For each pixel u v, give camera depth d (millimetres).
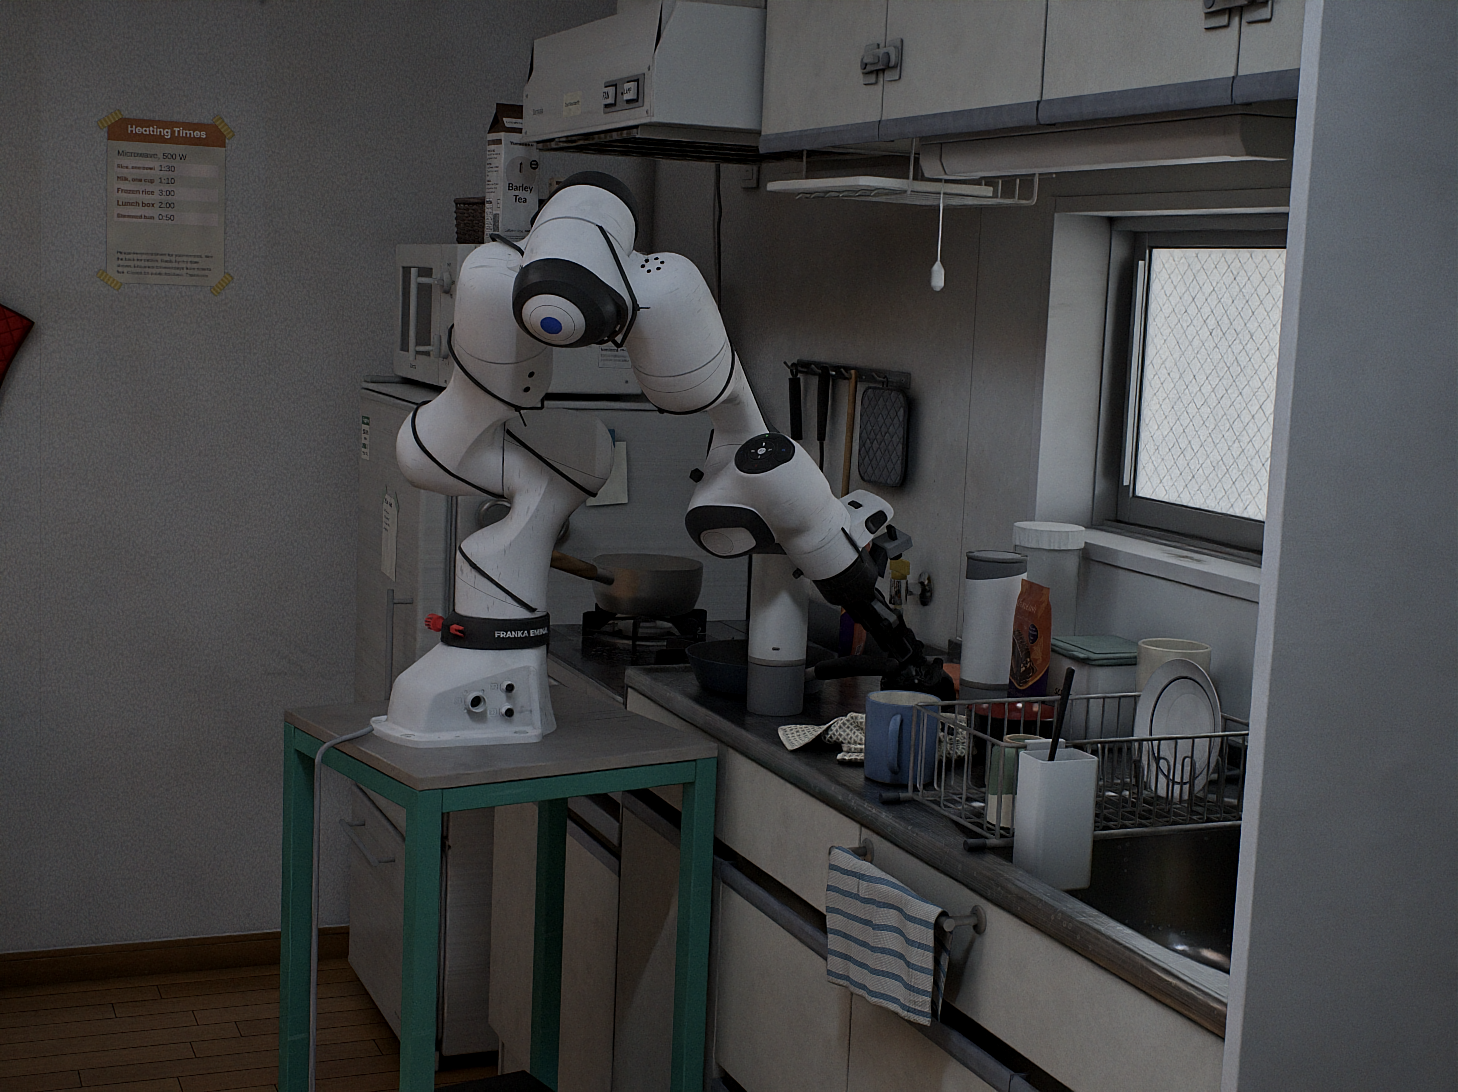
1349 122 1398
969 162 2295
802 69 2596
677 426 3495
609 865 2826
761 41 2716
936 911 1860
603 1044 2858
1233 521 2536
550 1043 2757
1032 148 2164
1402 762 1492
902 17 2340
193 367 3797
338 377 3902
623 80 2772
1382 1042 1521
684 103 2687
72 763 3809
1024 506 2768
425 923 2225
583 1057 2941
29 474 3711
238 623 3892
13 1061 3464
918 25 2304
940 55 2257
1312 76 1386
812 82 2568
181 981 3882
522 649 2403
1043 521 2739
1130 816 2043
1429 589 1480
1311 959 1484
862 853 2072
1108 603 2580
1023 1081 1804
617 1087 2805
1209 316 2590
